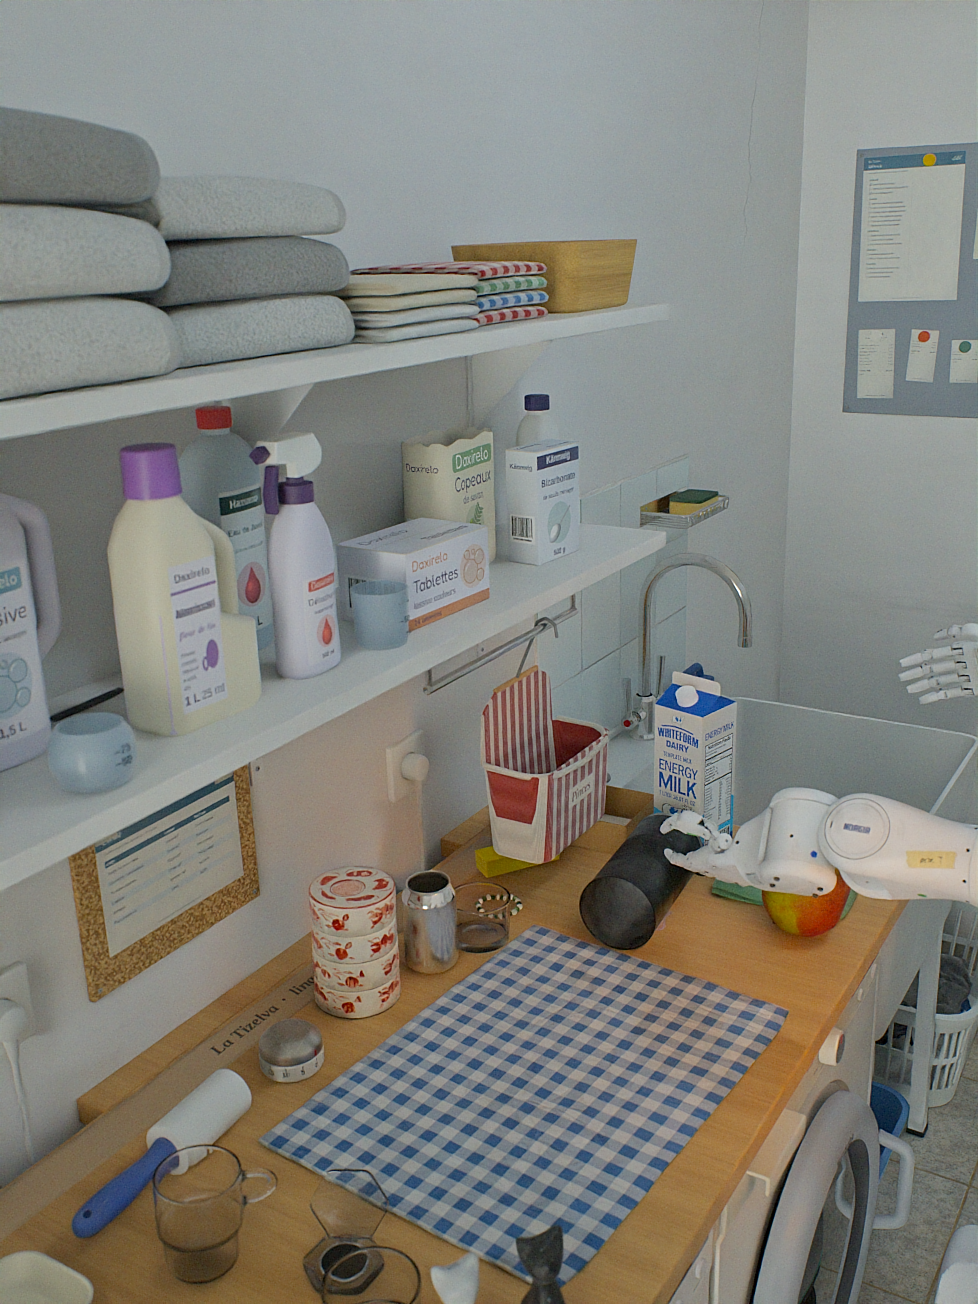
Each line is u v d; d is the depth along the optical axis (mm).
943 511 2901
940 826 1258
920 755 2412
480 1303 1096
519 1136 1289
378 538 1487
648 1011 1488
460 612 1510
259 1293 1114
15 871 948
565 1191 1214
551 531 1714
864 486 2978
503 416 1923
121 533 1120
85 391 953
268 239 1165
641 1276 1119
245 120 1385
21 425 897
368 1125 1312
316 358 1155
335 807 1701
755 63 2544
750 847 1393
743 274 2646
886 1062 2681
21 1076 1308
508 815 1703
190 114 1318
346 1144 1284
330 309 1225
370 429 1650
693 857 1498
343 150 1529
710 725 1769
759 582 2995
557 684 2177
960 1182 2481
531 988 1540
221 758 1122
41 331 909
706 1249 1322
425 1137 1293
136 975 1416
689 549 2608
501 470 1940
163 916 1437
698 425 2557
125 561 1119
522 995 1525
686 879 1698
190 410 1377
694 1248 1170
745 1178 1407
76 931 1343
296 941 1670
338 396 1586
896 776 2446
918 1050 2543
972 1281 1784
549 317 1563
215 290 1091
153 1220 1201
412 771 1796
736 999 1504
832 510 3034
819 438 3002
